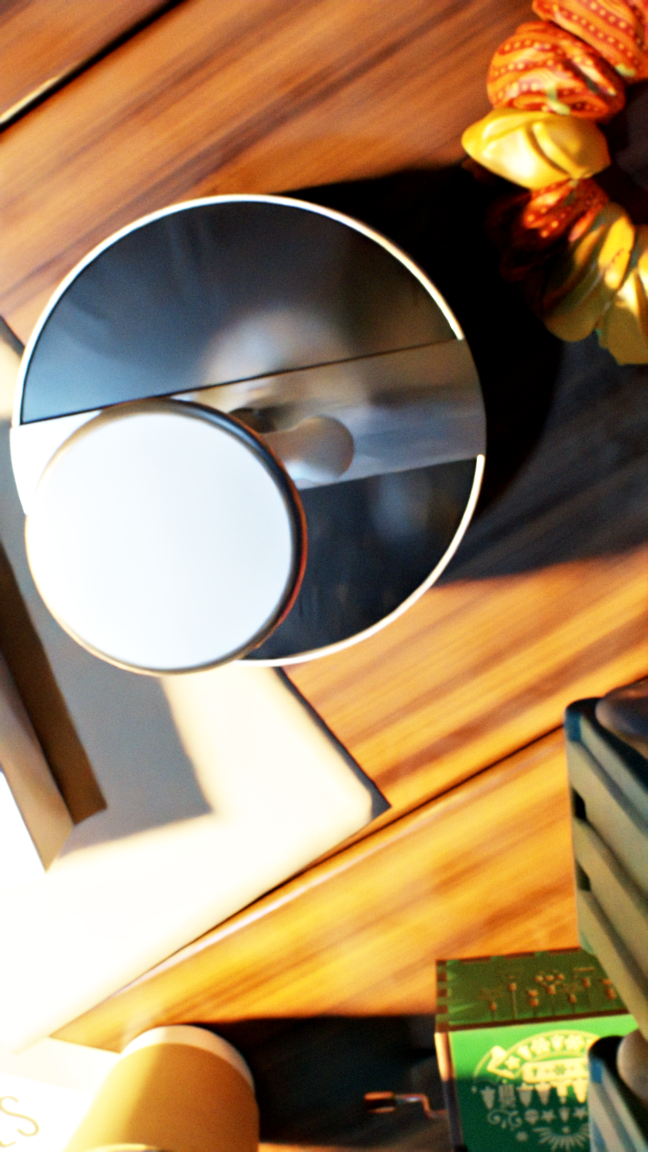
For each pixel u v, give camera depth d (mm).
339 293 300
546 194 312
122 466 204
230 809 390
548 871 390
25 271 351
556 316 326
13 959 408
